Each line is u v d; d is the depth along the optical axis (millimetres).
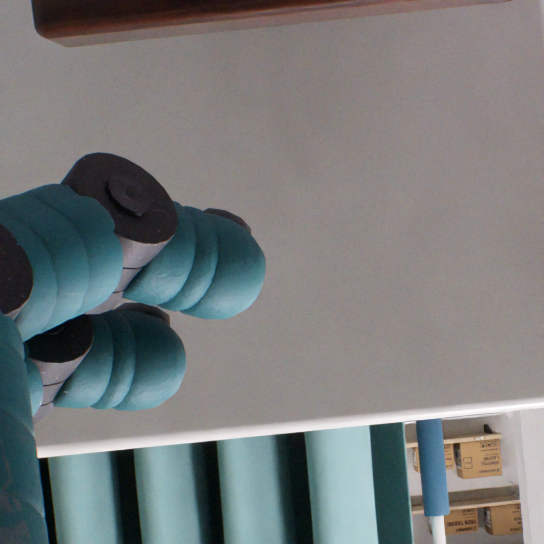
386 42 409
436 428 1200
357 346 411
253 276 153
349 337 411
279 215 407
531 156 416
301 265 408
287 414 410
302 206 408
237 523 1103
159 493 1097
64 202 136
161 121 402
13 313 123
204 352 406
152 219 143
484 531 9022
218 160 404
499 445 8773
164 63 401
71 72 398
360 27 408
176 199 403
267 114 405
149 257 143
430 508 1203
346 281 410
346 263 410
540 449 4597
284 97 406
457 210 414
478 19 412
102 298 140
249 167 405
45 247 130
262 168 406
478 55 412
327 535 1105
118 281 141
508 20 413
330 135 408
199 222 149
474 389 416
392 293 412
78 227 135
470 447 8746
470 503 8780
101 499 1114
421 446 1202
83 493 1094
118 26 279
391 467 1248
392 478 1249
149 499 1096
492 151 414
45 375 147
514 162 415
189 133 403
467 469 8749
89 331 151
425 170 412
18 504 110
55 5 278
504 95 414
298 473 1281
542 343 418
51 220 132
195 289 149
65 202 136
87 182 140
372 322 412
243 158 405
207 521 1165
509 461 9023
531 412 4588
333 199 409
